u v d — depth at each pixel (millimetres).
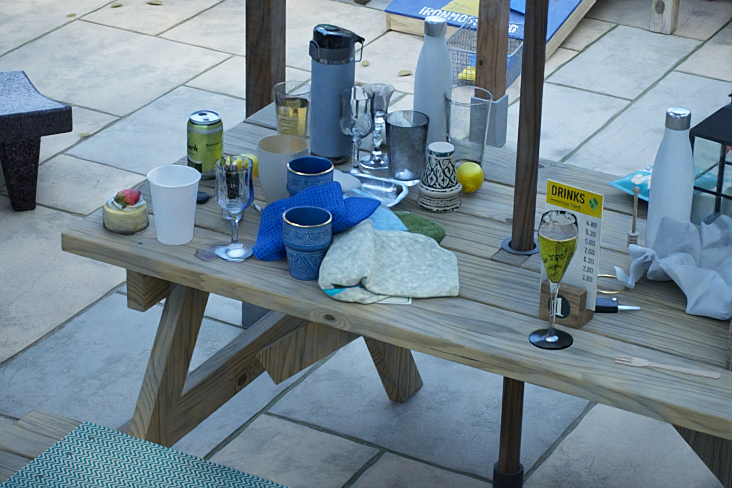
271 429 4419
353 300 3332
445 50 3802
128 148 5755
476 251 3521
